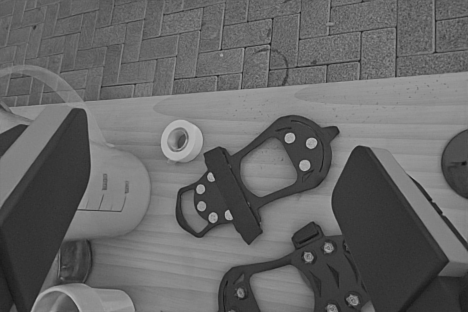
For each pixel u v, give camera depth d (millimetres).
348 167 87
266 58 1272
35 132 61
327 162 362
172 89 1440
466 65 988
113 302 405
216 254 405
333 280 338
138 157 484
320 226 361
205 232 407
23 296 53
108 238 480
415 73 1042
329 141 366
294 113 397
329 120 378
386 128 351
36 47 1910
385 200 70
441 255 55
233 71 1323
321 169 363
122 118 512
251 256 386
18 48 1983
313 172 366
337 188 92
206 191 417
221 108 441
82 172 77
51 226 61
